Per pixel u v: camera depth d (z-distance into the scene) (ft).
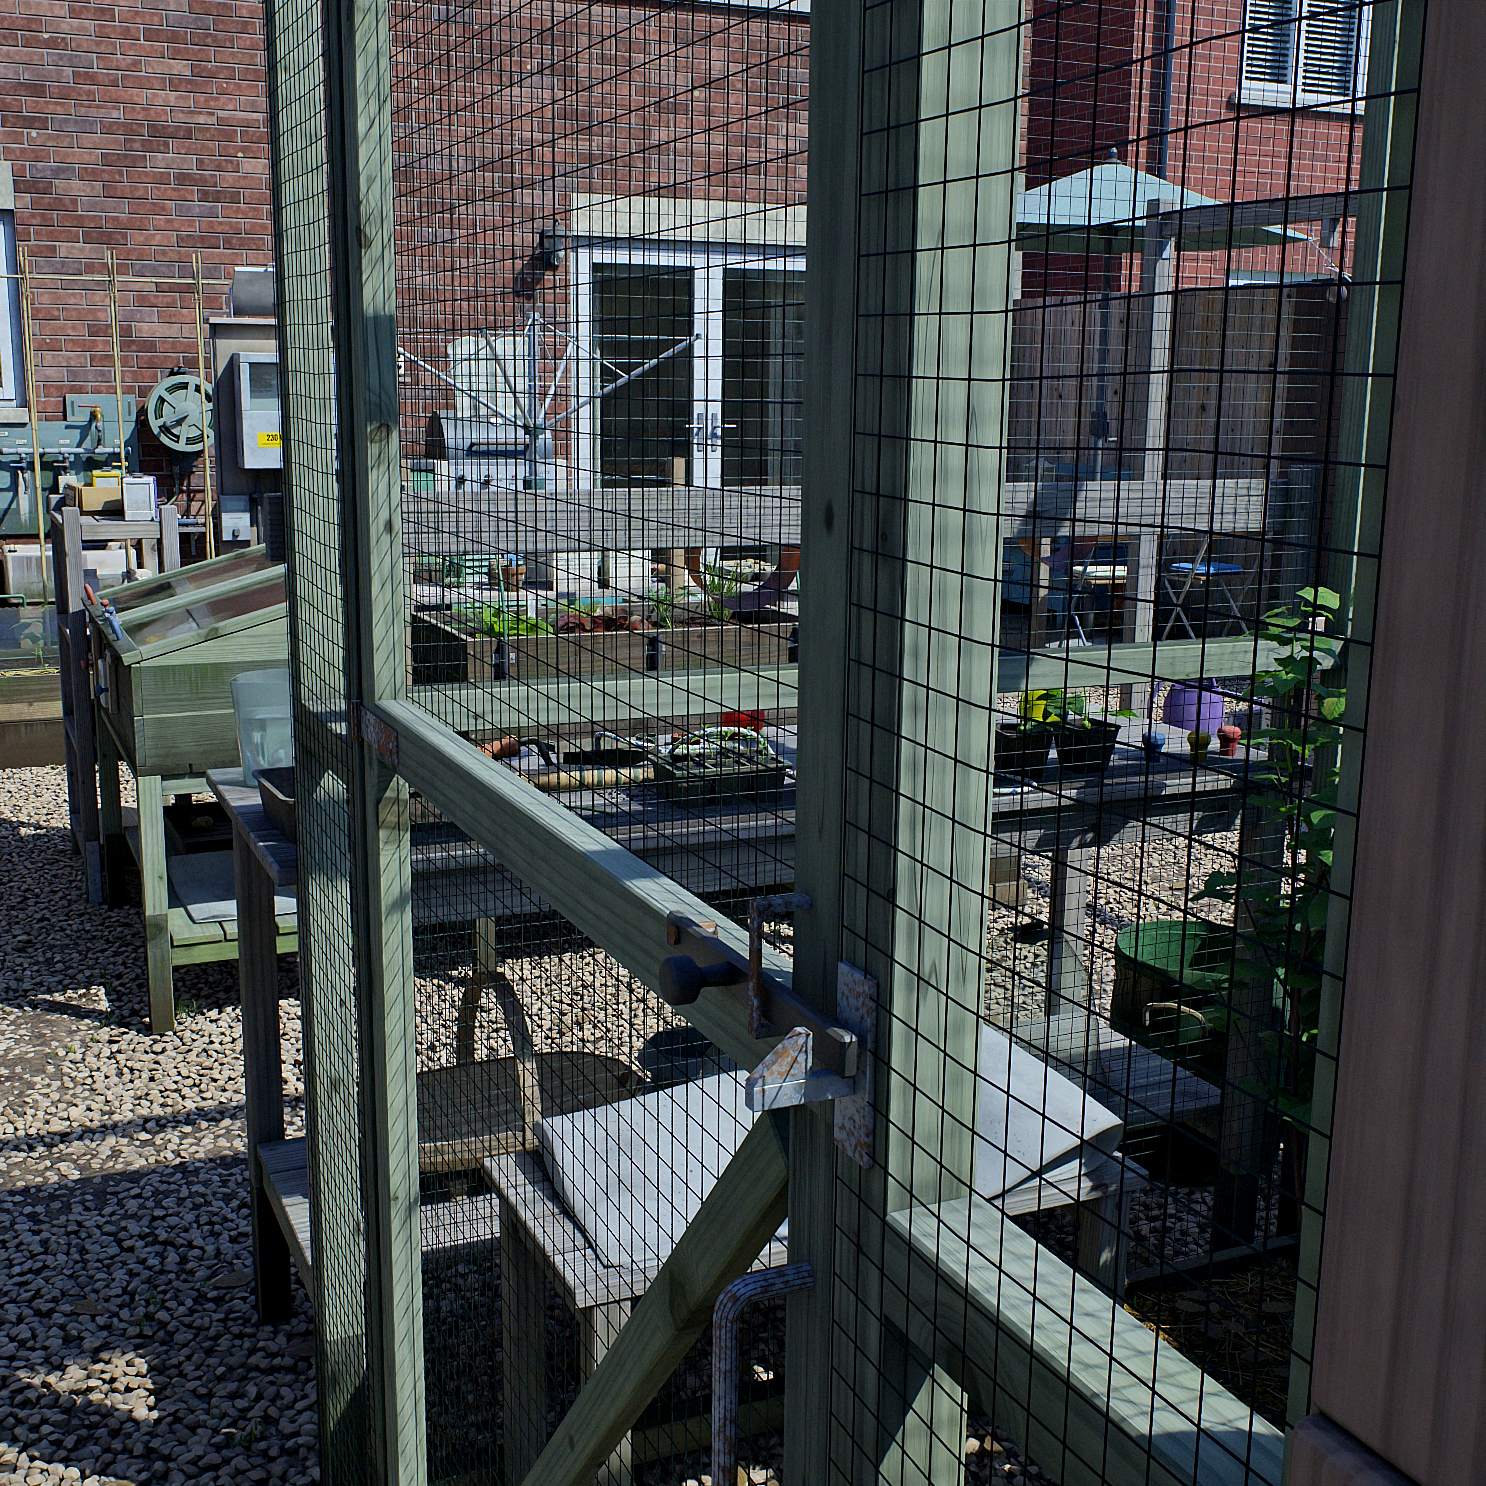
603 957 13.526
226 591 12.923
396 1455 5.466
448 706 6.185
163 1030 11.868
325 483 5.866
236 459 20.786
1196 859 16.672
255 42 29.189
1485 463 1.077
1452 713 1.115
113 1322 8.263
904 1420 2.298
